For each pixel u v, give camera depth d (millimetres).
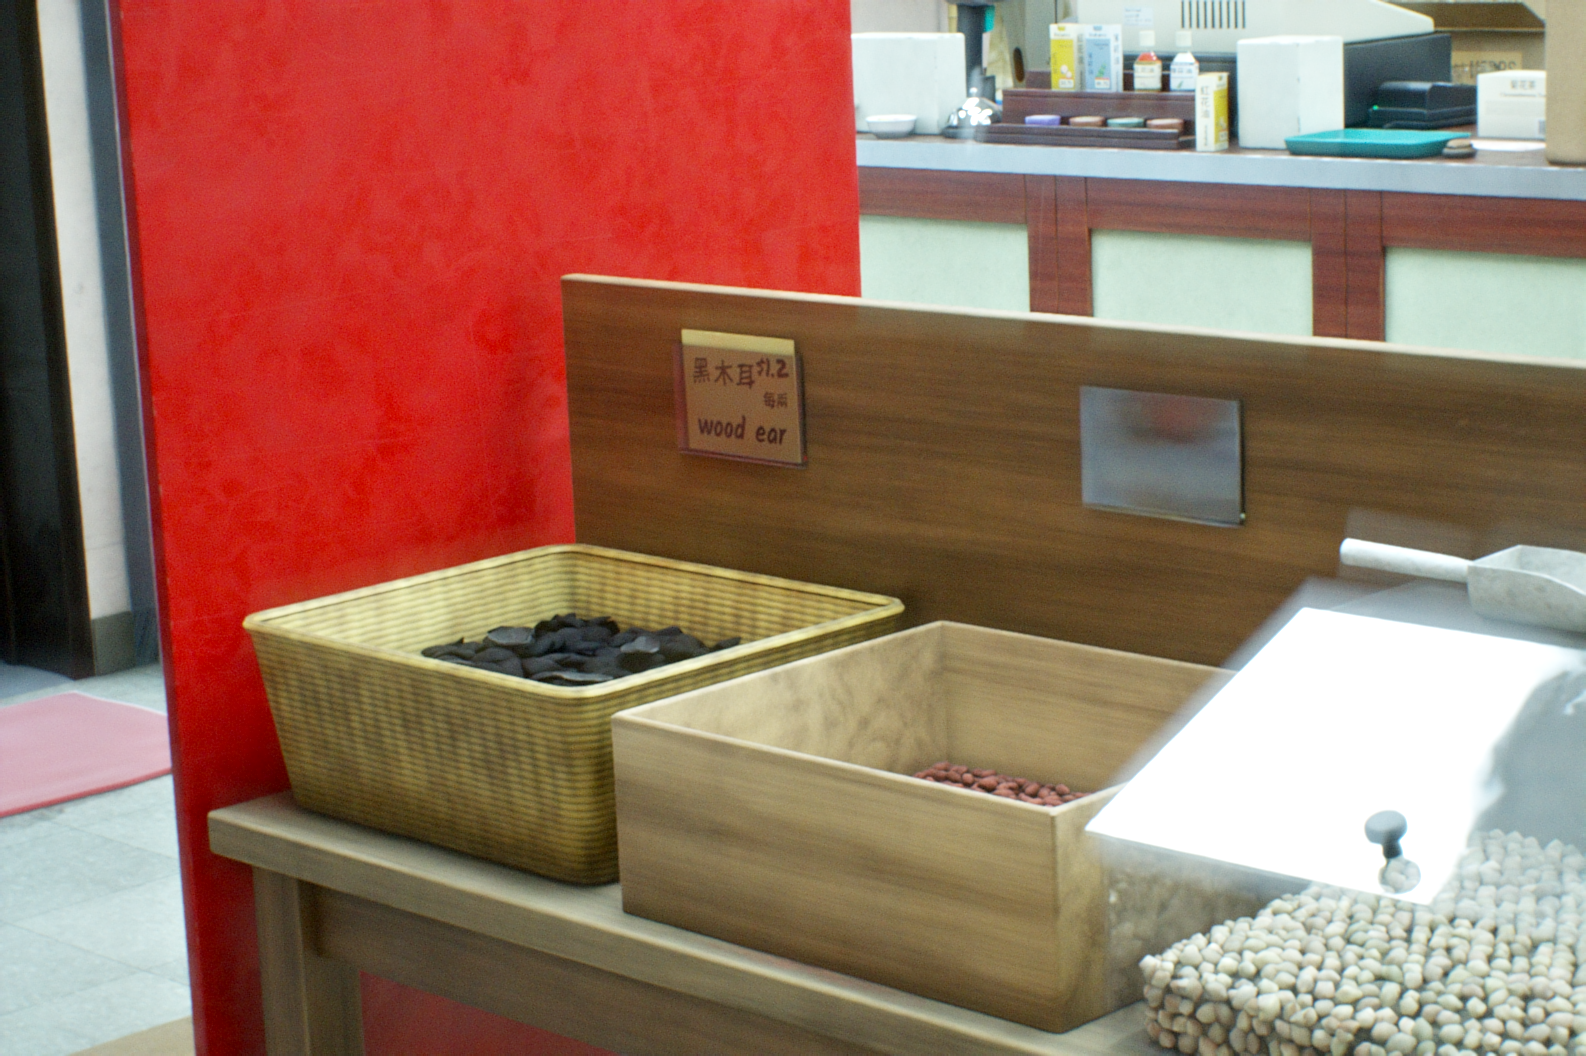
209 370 2283
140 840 4707
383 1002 2456
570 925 2036
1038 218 4225
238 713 2332
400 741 2174
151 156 2230
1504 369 1901
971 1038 1811
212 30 2254
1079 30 4255
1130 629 2130
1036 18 6323
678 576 2387
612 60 2516
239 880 2349
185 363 2268
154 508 2273
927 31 7001
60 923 4348
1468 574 1818
